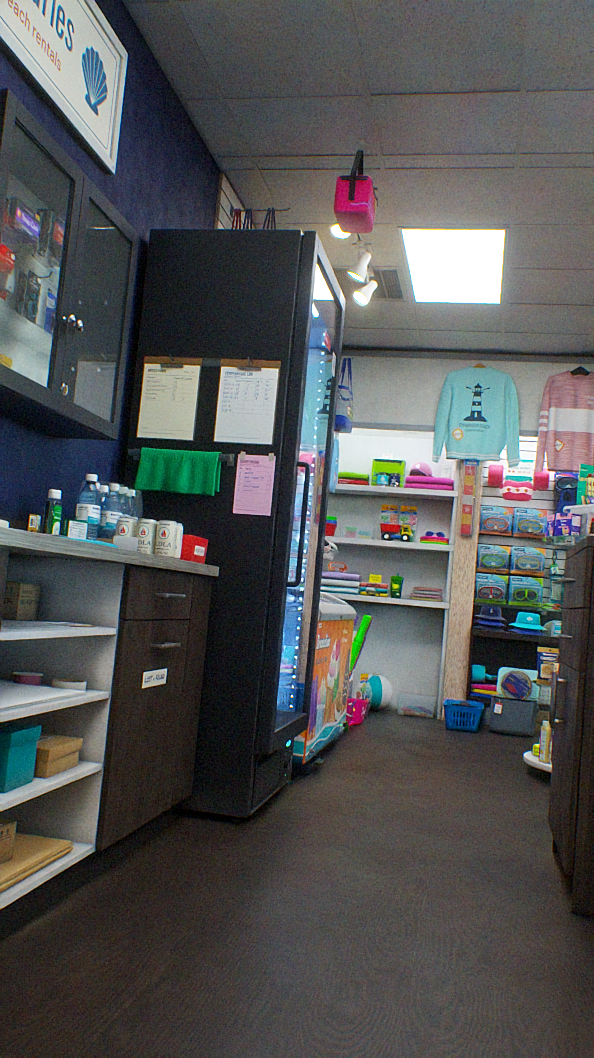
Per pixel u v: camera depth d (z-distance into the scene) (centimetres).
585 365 681.5
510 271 533.8
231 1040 164.9
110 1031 164.2
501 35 318.0
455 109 367.1
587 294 559.9
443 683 683.9
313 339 402.7
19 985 179.3
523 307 593.1
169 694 282.8
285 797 369.1
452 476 723.9
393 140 395.9
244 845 293.4
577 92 346.7
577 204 440.2
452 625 684.7
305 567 393.4
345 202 384.3
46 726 244.3
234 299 336.1
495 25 312.9
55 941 202.5
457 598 685.8
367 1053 164.6
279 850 291.2
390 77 349.2
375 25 318.7
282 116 384.6
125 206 331.5
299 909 237.6
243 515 327.8
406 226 482.3
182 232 342.6
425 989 194.6
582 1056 170.7
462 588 685.8
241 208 469.5
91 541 234.0
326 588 707.8
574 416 671.7
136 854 273.1
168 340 339.7
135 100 333.4
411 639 718.3
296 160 420.3
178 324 339.5
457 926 235.4
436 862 293.5
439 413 692.0
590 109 358.3
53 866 217.8
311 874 268.8
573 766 257.7
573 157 395.2
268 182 446.8
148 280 343.5
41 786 208.0
